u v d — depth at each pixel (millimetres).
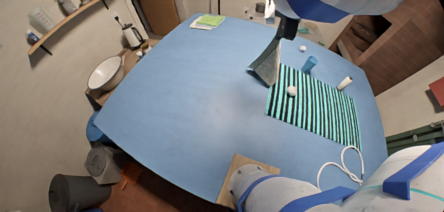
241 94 513
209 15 867
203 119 463
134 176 1001
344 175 338
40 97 376
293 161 384
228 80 548
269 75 476
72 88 601
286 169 373
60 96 519
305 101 495
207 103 494
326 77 579
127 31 733
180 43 695
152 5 1492
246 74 566
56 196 395
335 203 293
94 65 729
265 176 205
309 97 505
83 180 651
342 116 457
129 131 437
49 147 469
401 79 461
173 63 608
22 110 268
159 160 391
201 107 486
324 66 625
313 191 105
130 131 437
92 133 707
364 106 489
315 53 684
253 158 396
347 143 395
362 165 339
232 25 803
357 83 575
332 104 489
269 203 111
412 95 367
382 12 64
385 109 625
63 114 567
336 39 1035
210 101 498
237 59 615
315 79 561
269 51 417
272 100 496
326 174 350
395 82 520
